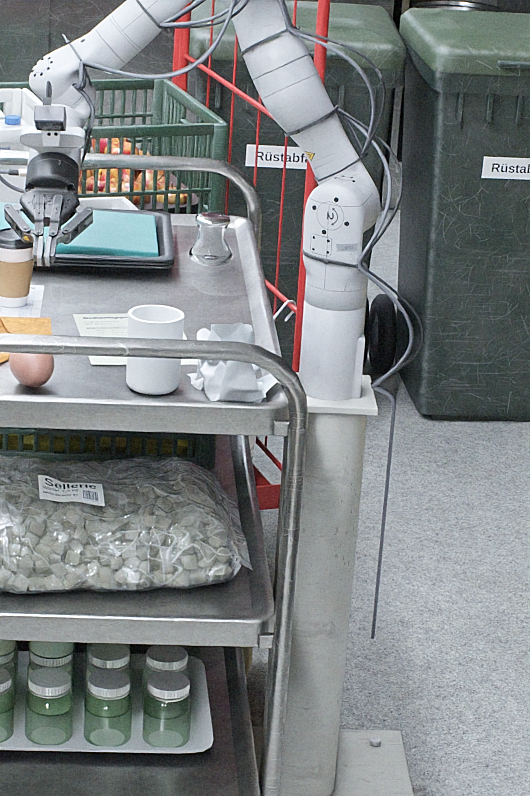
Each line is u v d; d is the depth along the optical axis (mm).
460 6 6751
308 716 3350
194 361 2908
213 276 3263
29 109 3876
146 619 2842
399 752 3588
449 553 4373
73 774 3061
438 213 4810
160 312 2801
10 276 3042
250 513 3178
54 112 2874
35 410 2719
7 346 2654
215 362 2777
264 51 3047
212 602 2921
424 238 4887
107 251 3242
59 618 2832
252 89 4655
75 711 3227
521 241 4858
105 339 2667
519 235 4851
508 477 4764
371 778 3504
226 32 4612
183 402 2733
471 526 4504
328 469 3192
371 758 3565
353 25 4714
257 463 4753
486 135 4735
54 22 6369
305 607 3279
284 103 3055
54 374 2832
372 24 4758
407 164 5067
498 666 3925
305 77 3051
